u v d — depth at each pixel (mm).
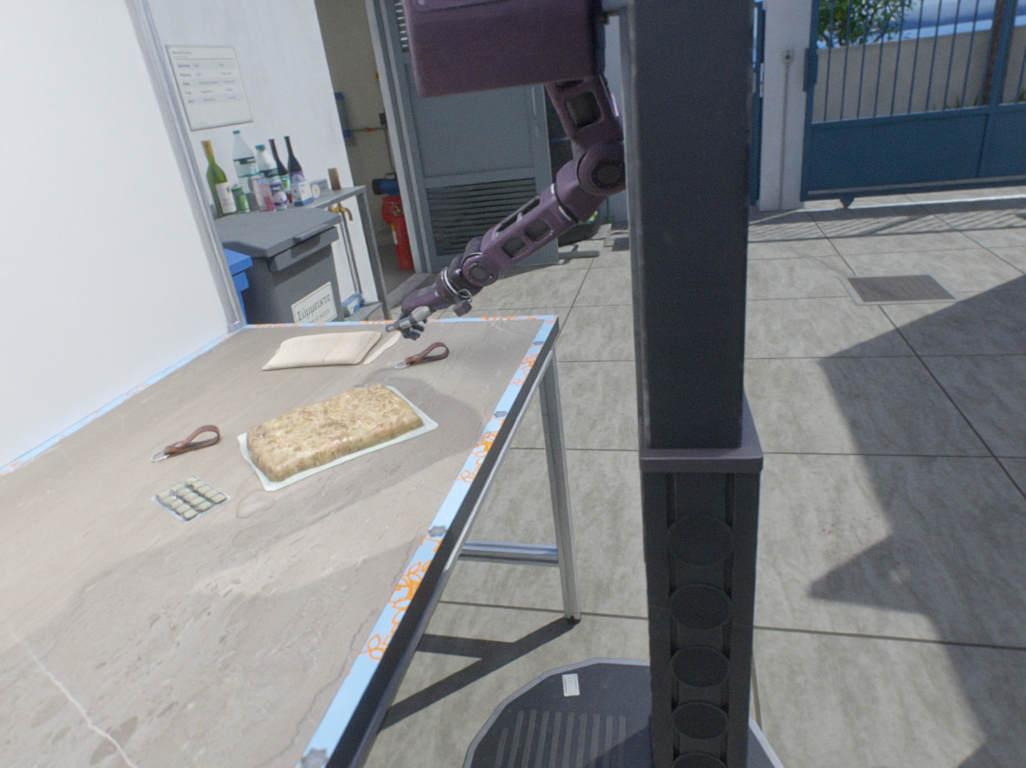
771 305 3509
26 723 562
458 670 1567
